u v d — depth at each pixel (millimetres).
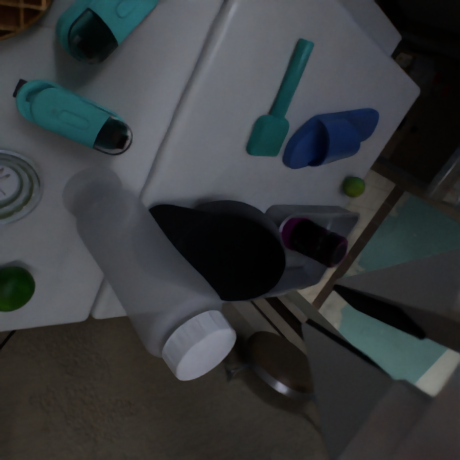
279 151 658
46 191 464
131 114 472
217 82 520
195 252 683
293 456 874
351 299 115
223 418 874
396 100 829
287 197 797
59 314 601
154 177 560
